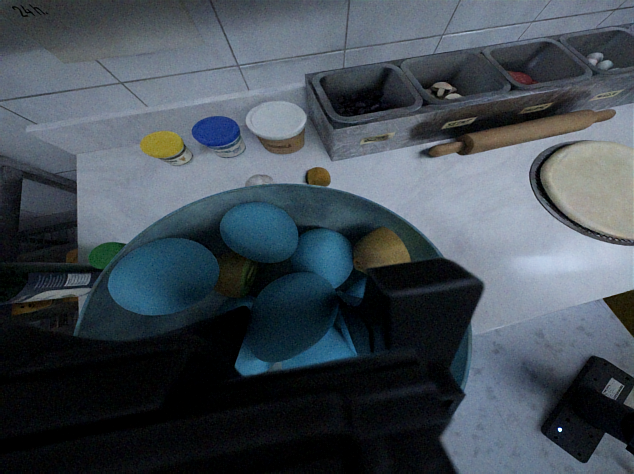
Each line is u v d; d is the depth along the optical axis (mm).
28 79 321
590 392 346
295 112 406
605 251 398
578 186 437
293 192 178
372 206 165
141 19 284
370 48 400
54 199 622
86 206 419
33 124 390
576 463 330
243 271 168
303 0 306
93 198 425
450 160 464
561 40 431
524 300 368
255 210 155
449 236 405
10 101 345
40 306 624
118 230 403
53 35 279
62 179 524
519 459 331
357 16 342
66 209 687
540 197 432
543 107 442
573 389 357
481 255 393
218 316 109
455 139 483
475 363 374
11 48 283
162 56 333
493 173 454
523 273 383
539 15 415
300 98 453
